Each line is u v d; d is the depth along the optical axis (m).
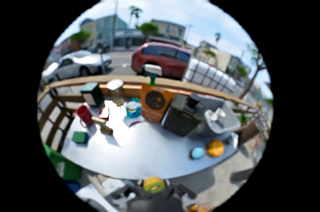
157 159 0.288
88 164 0.196
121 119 0.405
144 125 0.404
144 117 0.423
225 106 0.476
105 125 0.285
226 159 0.918
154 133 0.379
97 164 0.213
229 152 0.307
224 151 0.317
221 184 0.556
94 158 0.227
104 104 0.459
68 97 0.570
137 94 0.524
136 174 0.228
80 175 0.465
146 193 0.070
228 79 0.943
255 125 0.665
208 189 0.557
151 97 0.326
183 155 0.310
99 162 0.223
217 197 0.376
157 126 0.412
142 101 0.358
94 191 0.165
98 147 0.269
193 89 0.609
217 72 1.042
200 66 1.096
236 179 0.439
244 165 0.668
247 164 0.647
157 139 0.358
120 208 0.321
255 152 0.803
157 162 0.278
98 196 0.150
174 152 0.319
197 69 1.148
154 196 0.067
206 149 0.334
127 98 0.534
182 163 0.281
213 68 1.057
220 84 1.078
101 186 0.491
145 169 0.250
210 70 1.058
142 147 0.319
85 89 0.322
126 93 0.511
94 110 0.409
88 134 0.295
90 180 0.493
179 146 0.343
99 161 0.226
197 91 0.623
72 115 0.911
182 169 0.260
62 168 0.231
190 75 1.289
